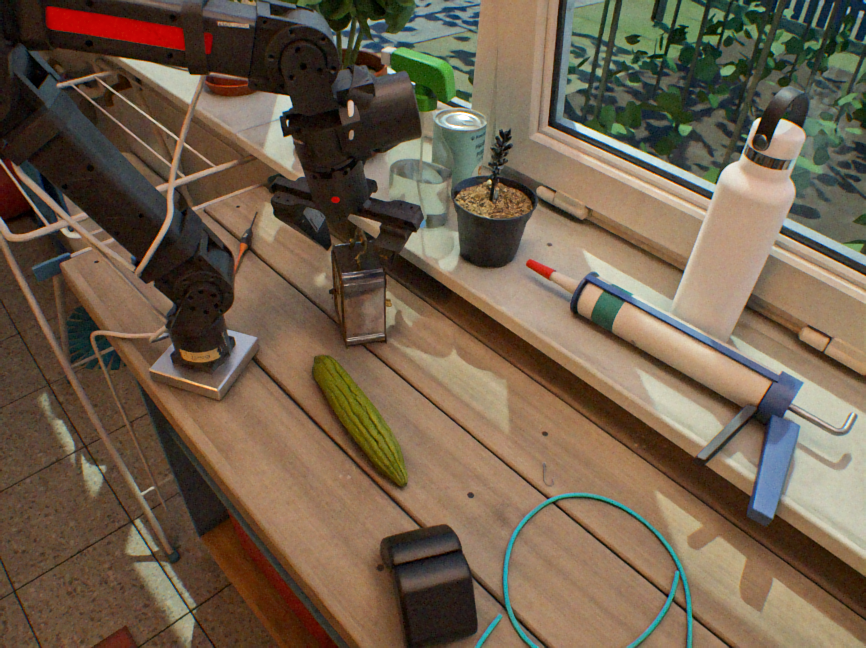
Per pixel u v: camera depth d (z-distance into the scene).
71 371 1.338
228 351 0.700
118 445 1.653
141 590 1.358
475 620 0.486
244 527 0.975
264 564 1.233
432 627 0.476
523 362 0.749
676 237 0.755
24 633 1.258
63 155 0.499
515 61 0.796
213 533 1.374
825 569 0.556
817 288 0.645
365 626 0.505
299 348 0.748
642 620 0.518
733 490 0.622
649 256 0.816
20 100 0.464
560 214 0.883
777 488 0.528
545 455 0.647
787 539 0.580
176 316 0.621
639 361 0.665
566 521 0.589
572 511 0.597
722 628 0.513
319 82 0.499
